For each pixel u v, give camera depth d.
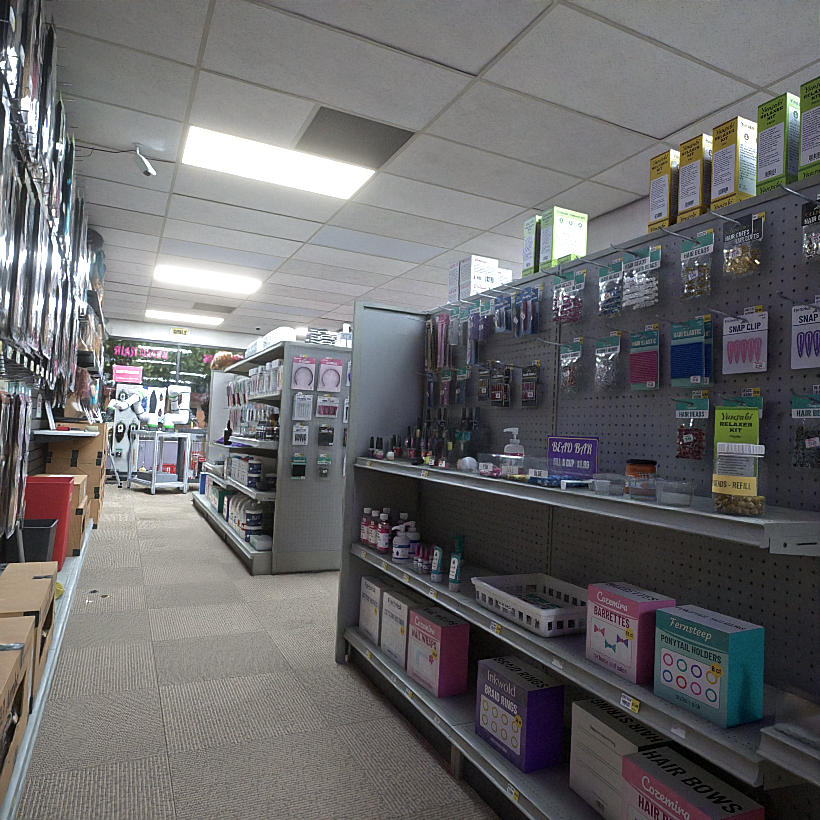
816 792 1.144
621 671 1.235
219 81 3.083
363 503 2.605
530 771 1.512
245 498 4.673
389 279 6.909
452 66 2.873
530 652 1.432
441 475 1.892
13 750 1.474
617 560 1.631
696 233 1.468
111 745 1.811
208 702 2.121
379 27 2.617
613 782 1.321
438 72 2.915
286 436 4.030
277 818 1.512
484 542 2.220
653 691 1.170
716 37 2.569
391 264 6.286
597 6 2.422
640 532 1.566
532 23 2.533
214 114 3.415
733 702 1.035
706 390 1.414
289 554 4.021
